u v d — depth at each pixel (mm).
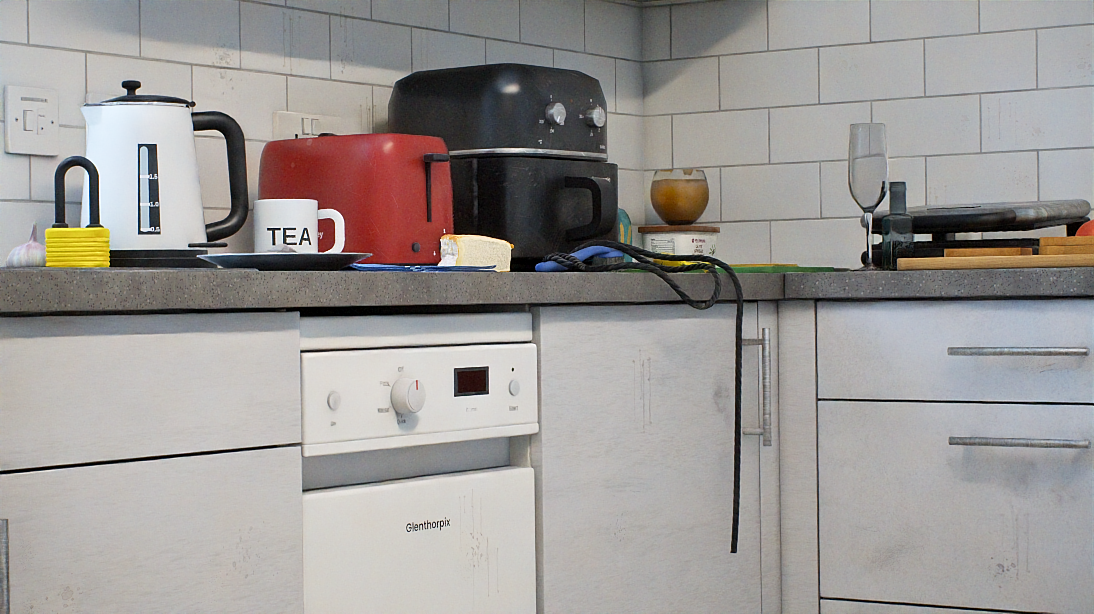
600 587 2823
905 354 3109
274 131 3194
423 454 2590
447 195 2980
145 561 2148
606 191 3184
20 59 2799
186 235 2671
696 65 3979
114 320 2116
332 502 2392
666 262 3114
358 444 2421
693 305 2904
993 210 3312
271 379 2303
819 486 3187
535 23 3757
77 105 2682
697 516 3028
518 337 2691
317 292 2332
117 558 2117
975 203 3541
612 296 2812
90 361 2090
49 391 2047
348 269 2653
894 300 3139
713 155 3961
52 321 2050
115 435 2116
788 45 3873
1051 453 2988
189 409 2201
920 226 3317
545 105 3179
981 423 3045
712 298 2952
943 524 3079
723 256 3951
